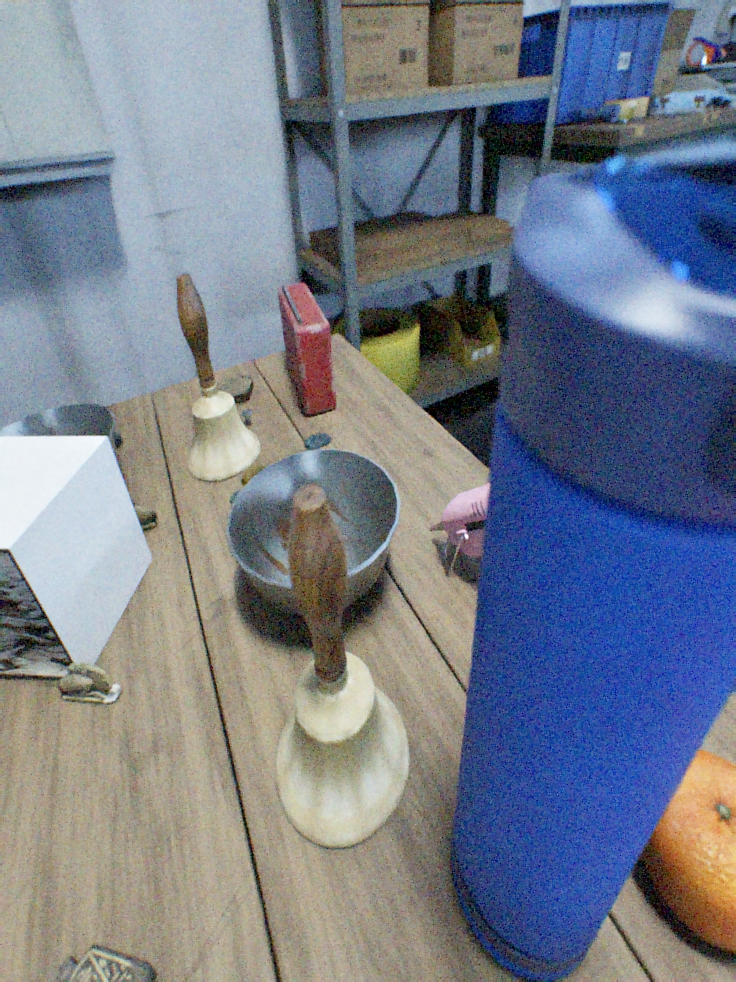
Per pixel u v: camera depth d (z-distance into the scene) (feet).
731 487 0.227
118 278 5.290
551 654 0.348
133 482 1.577
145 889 0.758
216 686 1.018
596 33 5.379
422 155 6.478
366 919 0.712
